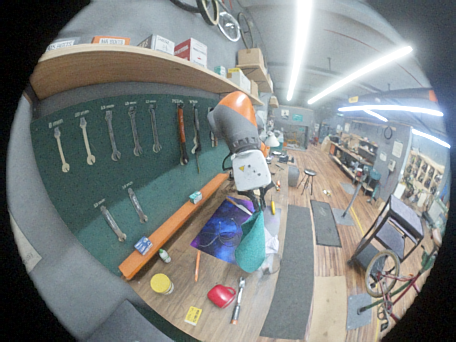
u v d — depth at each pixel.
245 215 0.925
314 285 0.901
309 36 1.266
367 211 1.748
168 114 0.549
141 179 0.488
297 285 0.966
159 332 0.219
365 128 2.584
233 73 0.785
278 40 1.853
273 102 3.869
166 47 0.238
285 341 0.381
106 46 0.074
